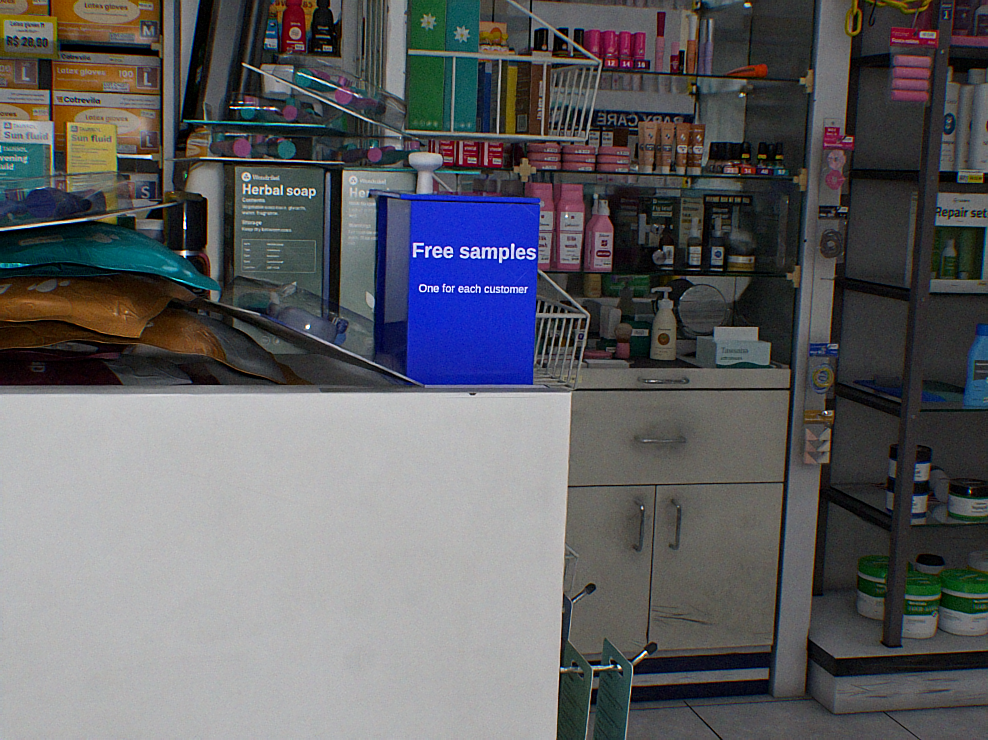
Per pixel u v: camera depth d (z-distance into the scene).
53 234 0.757
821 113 2.906
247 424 0.720
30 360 0.750
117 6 2.585
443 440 0.746
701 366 3.028
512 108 1.522
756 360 2.981
